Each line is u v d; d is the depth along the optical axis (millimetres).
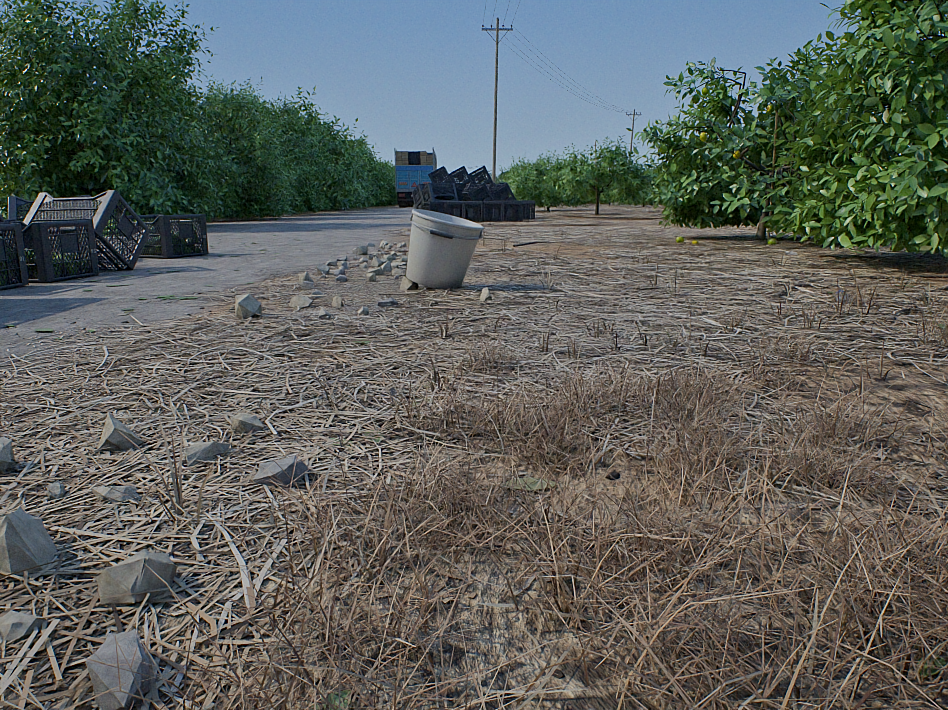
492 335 1843
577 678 518
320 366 1532
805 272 3405
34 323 2142
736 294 2601
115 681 479
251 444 1029
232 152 14563
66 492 857
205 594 631
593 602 563
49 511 794
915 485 858
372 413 1161
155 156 10322
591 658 541
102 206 3652
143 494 838
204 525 766
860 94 3396
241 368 1501
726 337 1790
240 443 1033
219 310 2343
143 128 9745
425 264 2715
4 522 649
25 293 2893
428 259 2704
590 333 1850
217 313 2280
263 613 533
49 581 645
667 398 1197
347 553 710
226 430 1068
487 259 4017
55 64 8431
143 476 900
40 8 9184
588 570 647
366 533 750
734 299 2469
